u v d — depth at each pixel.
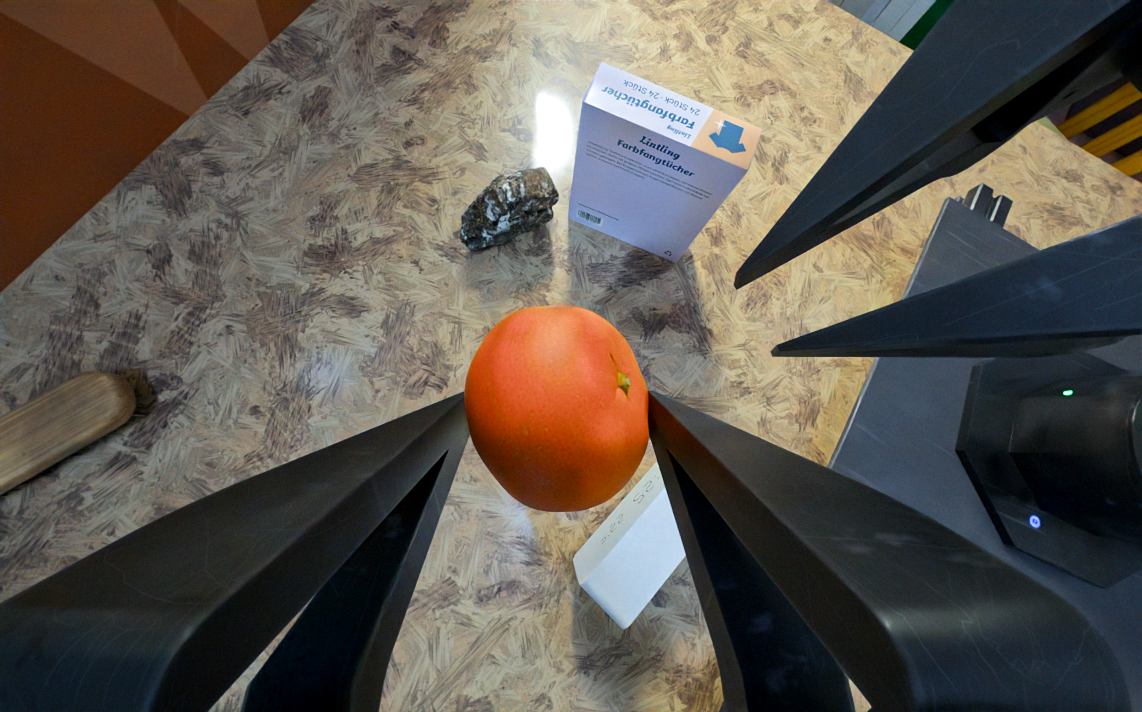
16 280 0.356
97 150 0.357
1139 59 0.081
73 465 0.331
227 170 0.395
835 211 0.078
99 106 0.343
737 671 0.064
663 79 0.466
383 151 0.415
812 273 0.431
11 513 0.320
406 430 0.078
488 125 0.432
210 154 0.397
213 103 0.409
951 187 0.471
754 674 0.063
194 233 0.379
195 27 0.369
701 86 0.469
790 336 0.413
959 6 0.066
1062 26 0.060
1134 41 0.073
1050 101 0.083
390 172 0.411
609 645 0.339
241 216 0.387
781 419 0.394
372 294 0.383
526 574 0.345
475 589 0.339
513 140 0.431
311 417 0.355
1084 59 0.074
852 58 0.499
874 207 0.091
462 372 0.375
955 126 0.068
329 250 0.388
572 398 0.079
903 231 0.452
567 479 0.080
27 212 0.340
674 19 0.486
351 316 0.377
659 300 0.408
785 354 0.089
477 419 0.083
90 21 0.313
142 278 0.367
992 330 0.065
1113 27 0.062
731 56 0.482
